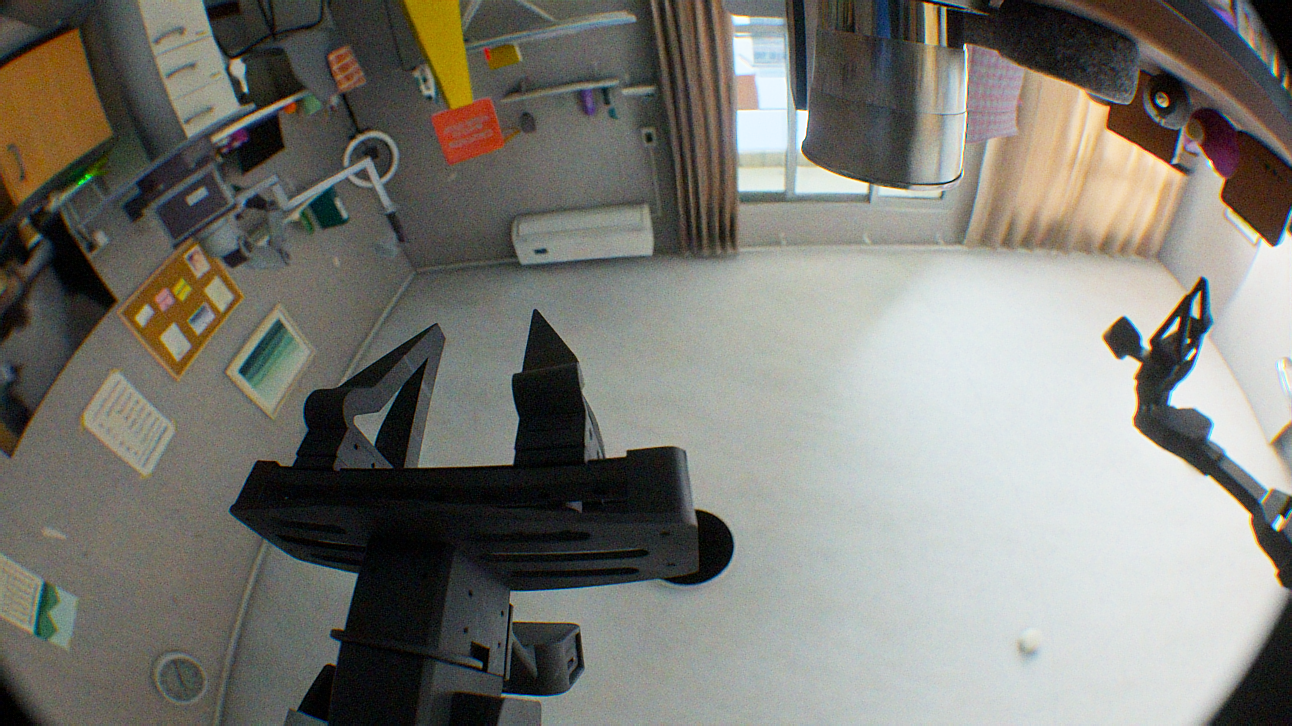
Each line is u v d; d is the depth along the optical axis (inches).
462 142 65.23
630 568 4.71
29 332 19.63
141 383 41.58
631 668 44.66
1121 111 8.12
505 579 4.83
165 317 46.61
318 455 4.84
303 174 77.12
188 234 28.23
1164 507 34.62
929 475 57.22
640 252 103.77
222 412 57.58
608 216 100.49
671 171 95.26
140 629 27.30
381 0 64.55
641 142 90.50
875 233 100.83
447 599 3.60
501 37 66.95
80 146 20.04
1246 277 34.05
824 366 77.21
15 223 13.96
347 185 92.03
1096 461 48.03
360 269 98.88
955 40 3.93
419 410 6.90
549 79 80.48
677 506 3.88
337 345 90.31
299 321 78.73
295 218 69.65
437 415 81.43
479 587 4.32
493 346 93.96
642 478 4.19
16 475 16.10
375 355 97.73
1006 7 3.44
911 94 4.59
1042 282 83.51
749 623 47.15
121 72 15.93
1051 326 72.81
